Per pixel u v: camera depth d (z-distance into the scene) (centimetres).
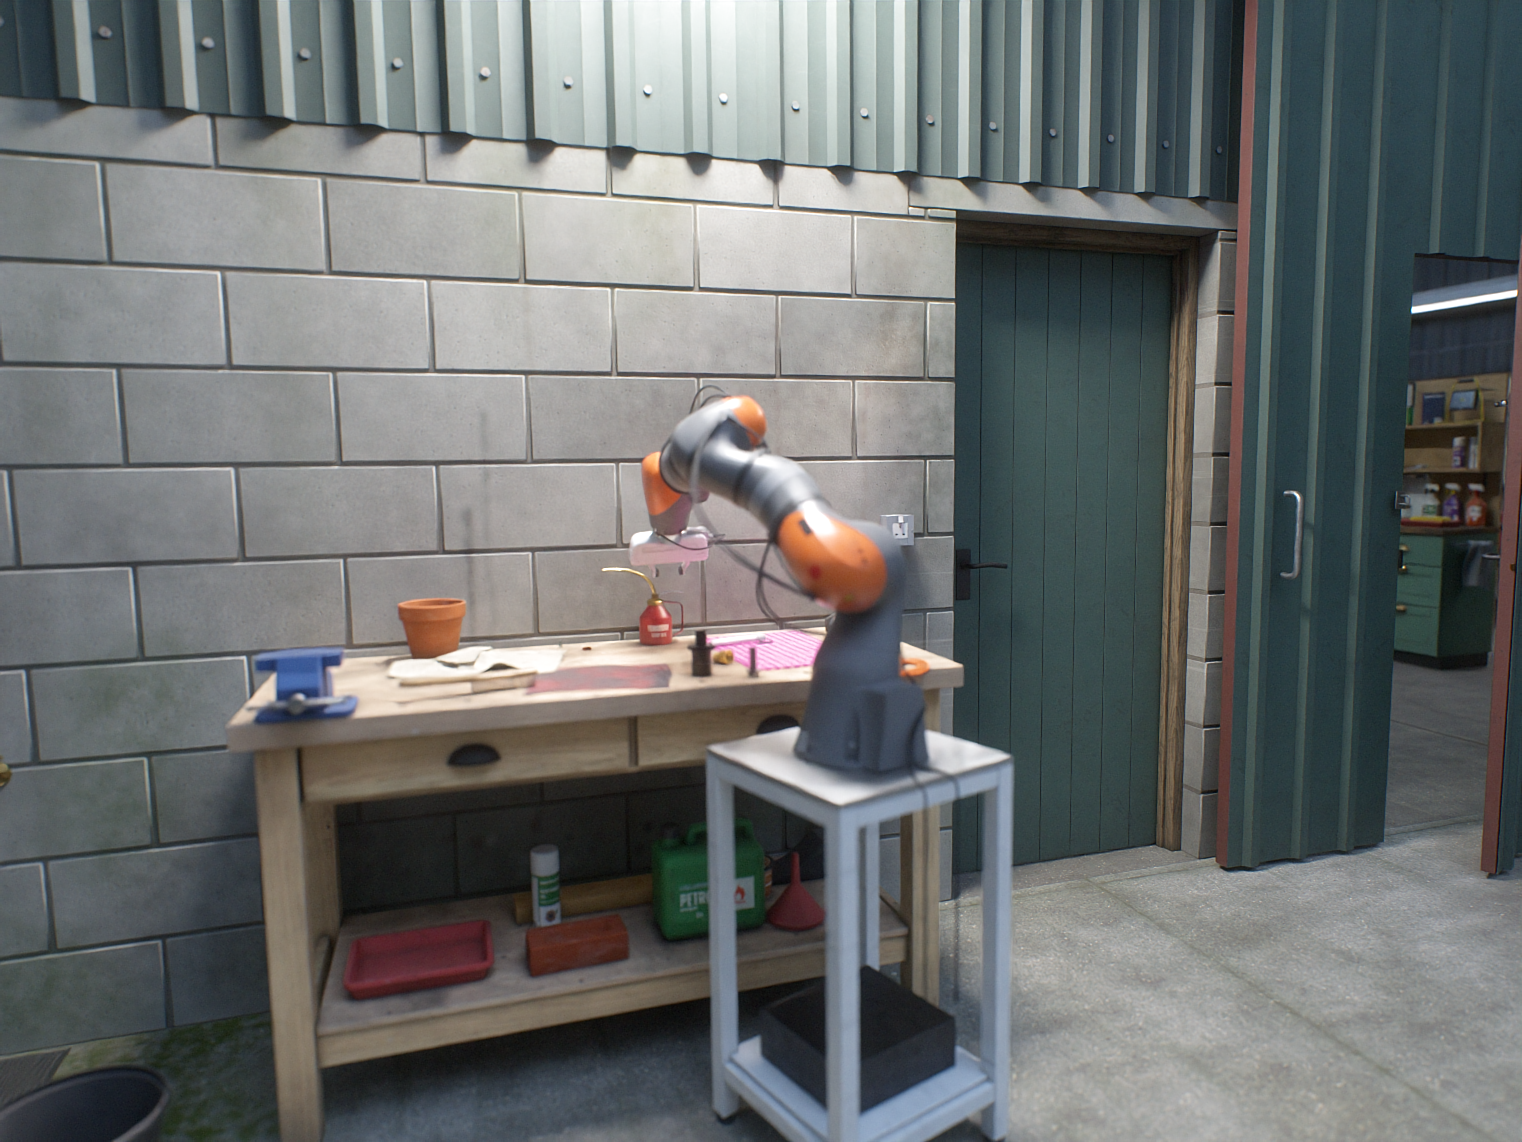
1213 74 299.8
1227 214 306.5
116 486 221.4
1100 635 325.1
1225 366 311.8
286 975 187.0
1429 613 615.6
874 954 218.5
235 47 220.3
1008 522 310.4
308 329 230.5
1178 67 295.8
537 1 236.5
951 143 275.5
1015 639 315.2
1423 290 905.8
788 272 264.9
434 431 241.0
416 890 250.0
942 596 288.5
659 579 261.9
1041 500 313.3
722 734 210.6
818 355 269.7
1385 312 314.1
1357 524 317.3
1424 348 908.9
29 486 216.4
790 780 170.7
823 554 173.4
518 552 250.2
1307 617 314.0
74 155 213.4
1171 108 296.4
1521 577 300.6
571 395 250.4
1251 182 293.6
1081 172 288.2
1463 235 321.1
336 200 229.8
